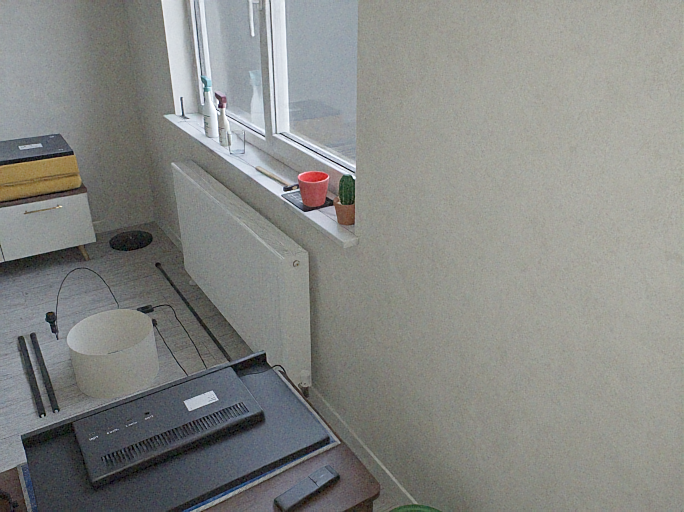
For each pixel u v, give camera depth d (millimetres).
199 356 2781
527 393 1398
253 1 2238
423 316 1681
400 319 1786
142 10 3218
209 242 2769
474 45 1278
